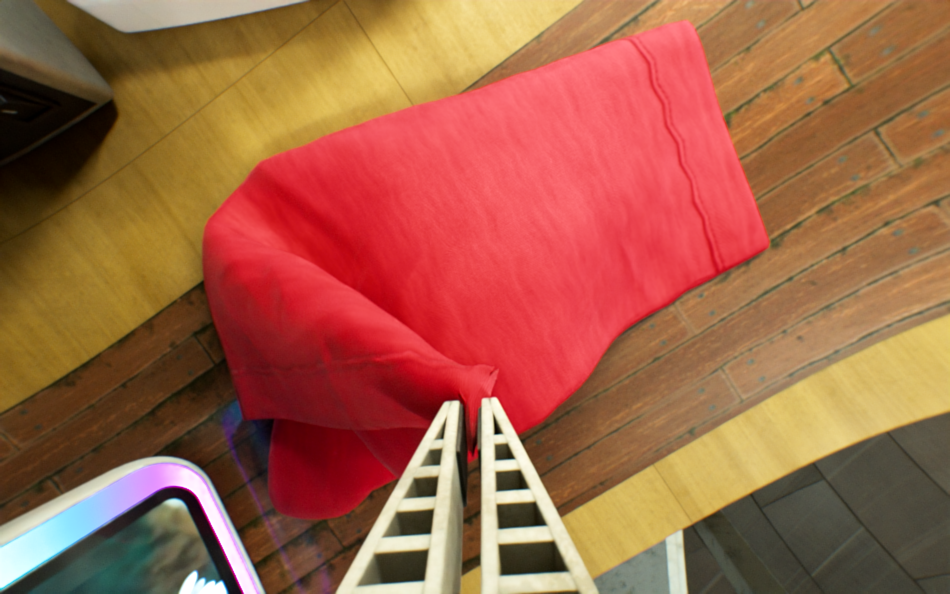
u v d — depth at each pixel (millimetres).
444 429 129
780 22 221
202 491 251
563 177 206
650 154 218
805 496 1105
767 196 229
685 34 213
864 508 1097
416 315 206
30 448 272
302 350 183
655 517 251
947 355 232
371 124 221
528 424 210
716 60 224
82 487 230
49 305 264
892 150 224
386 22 235
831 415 238
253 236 232
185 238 254
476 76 234
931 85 221
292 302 186
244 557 257
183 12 230
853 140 224
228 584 248
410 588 81
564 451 250
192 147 249
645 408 244
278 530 268
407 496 105
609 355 243
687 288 234
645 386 243
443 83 236
